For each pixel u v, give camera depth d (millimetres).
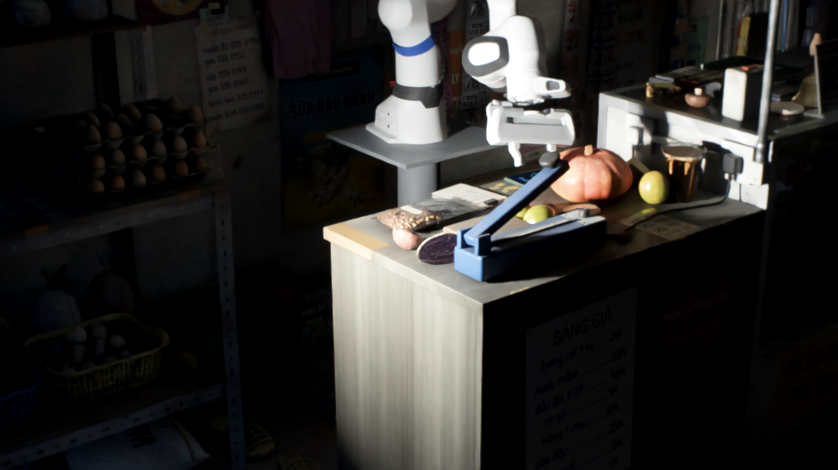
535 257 2438
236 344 3028
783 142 2715
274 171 3646
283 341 3704
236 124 3519
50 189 2833
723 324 2777
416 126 3155
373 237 2600
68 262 3327
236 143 3540
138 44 3059
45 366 2893
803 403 3089
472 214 2724
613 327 2545
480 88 4015
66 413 2875
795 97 2933
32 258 3262
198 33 3364
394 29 3033
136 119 2845
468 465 2447
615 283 2511
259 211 3653
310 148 3697
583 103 4347
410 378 2537
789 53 3435
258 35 3483
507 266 2397
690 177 2751
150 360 3079
